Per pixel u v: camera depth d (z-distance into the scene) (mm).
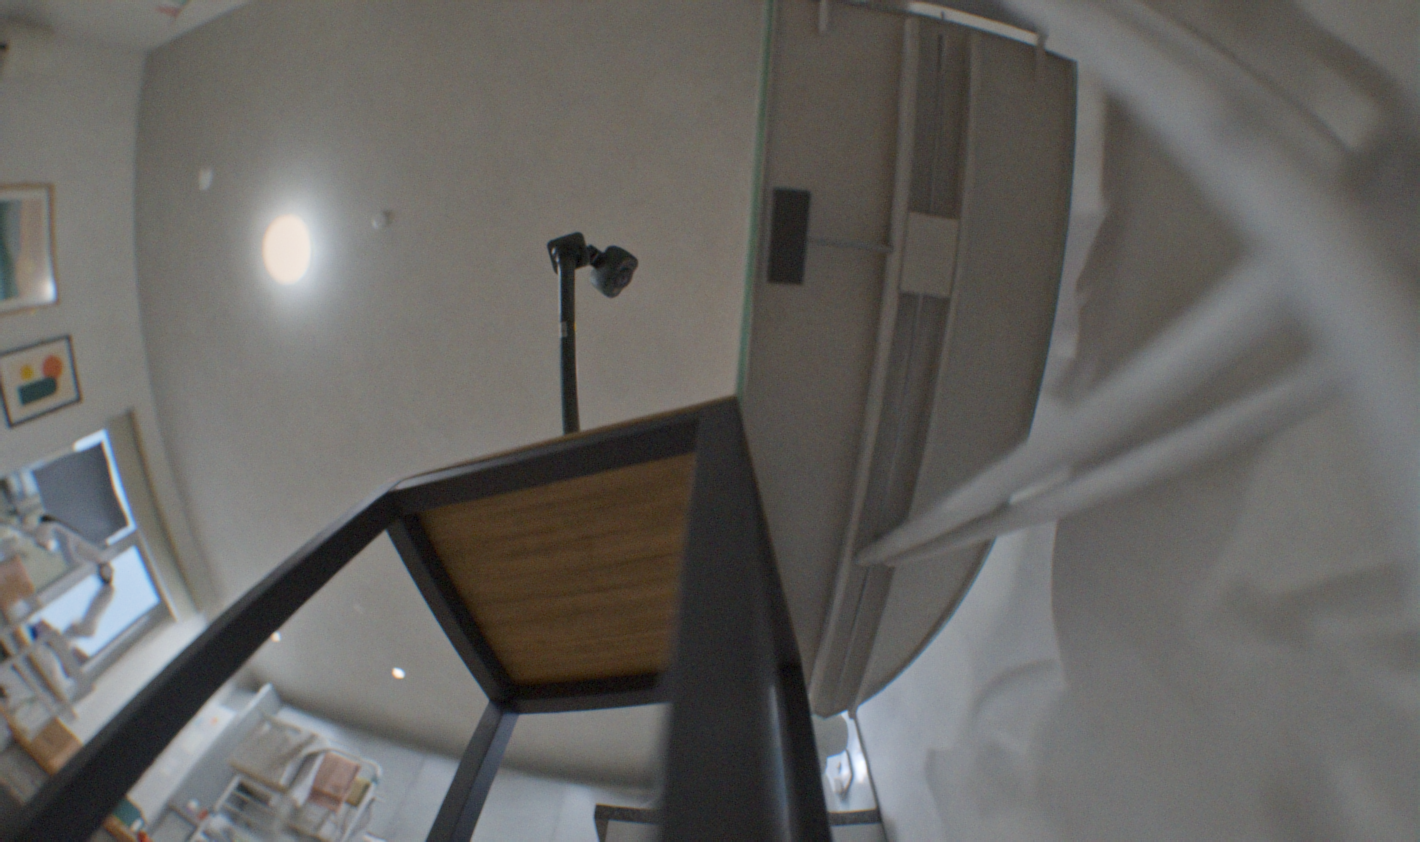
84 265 1413
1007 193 451
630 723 2790
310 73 1595
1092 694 399
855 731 1086
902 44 405
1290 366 228
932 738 725
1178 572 325
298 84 1606
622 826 805
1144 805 281
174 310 1924
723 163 1822
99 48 1020
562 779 3018
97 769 105
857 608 587
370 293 1955
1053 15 98
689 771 123
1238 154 52
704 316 2016
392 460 2217
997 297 487
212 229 1799
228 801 1825
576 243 750
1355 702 130
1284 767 165
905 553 491
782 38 406
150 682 178
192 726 1902
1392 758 89
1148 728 312
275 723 1222
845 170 449
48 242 1119
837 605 575
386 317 1993
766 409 526
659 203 1871
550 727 2825
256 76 1559
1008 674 559
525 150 1788
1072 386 507
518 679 613
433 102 1699
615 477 512
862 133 437
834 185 454
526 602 567
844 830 817
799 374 514
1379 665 121
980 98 420
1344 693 141
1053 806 399
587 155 1803
